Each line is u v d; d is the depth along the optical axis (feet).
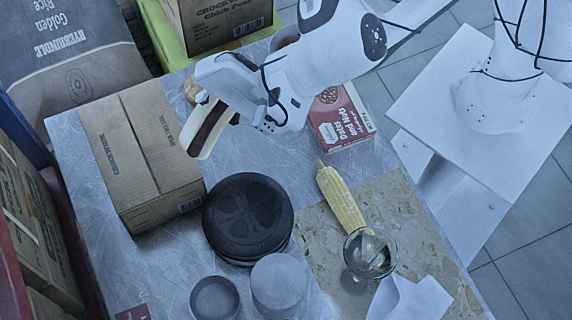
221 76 3.209
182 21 4.628
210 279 3.845
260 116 3.185
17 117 4.042
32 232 3.640
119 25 5.673
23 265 3.201
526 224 6.993
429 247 4.006
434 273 3.933
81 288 4.302
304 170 4.234
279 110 3.065
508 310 6.582
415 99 4.841
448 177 5.658
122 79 5.451
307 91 3.136
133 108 3.944
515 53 4.071
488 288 6.681
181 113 4.416
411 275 3.927
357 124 4.213
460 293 3.880
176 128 3.885
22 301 2.523
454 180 5.702
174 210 3.957
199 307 3.821
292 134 4.351
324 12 3.047
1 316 2.429
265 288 3.502
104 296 3.860
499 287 6.686
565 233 6.952
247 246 3.735
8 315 2.430
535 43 3.706
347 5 3.053
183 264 3.949
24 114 5.322
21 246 3.267
